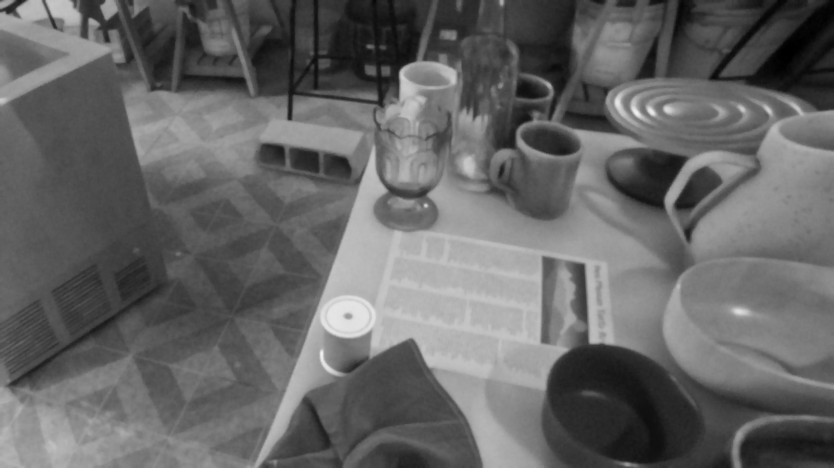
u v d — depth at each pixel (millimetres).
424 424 492
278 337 1710
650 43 1919
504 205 685
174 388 1659
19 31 1678
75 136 1497
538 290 581
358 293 638
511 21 2652
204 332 1782
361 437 496
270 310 1789
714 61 2021
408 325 592
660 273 554
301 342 1679
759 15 1884
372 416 520
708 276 469
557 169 603
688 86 626
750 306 472
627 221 618
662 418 410
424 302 608
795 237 452
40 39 1584
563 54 2301
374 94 2561
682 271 549
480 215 682
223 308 1835
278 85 2771
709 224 497
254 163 2345
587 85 2091
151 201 2299
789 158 436
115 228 1719
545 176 615
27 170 1464
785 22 1894
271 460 506
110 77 1471
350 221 723
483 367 534
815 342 447
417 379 535
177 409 1607
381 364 535
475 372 532
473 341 558
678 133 567
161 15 3617
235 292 1872
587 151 725
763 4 1866
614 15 1867
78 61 1406
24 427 1663
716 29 1966
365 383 526
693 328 419
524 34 2661
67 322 1782
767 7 1840
